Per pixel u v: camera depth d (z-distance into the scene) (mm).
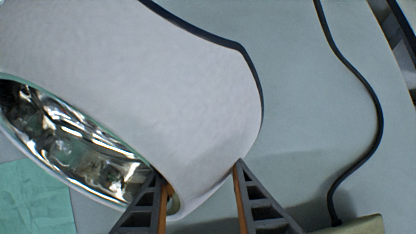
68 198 315
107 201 227
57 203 312
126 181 229
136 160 235
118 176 233
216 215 313
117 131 116
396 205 312
